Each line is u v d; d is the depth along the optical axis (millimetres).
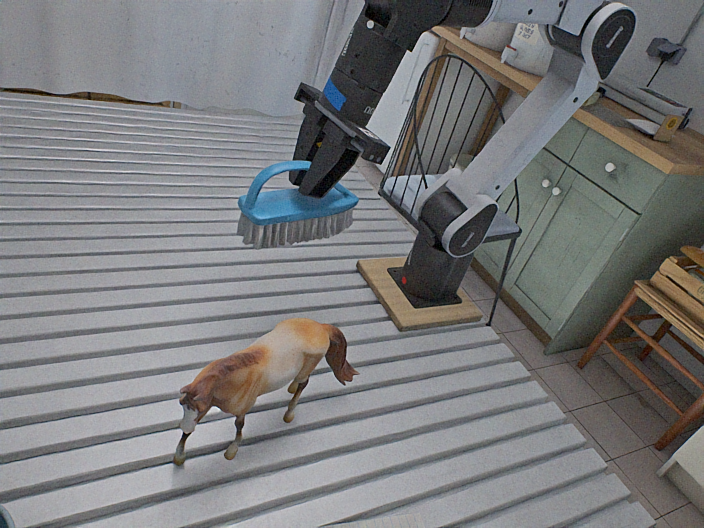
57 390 523
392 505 525
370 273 804
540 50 2191
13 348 548
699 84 2183
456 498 547
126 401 536
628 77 2437
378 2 504
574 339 2226
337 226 634
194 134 1048
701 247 2204
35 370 535
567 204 2061
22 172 794
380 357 684
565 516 566
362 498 518
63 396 520
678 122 1858
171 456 504
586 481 628
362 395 623
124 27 1021
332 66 1175
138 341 598
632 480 1786
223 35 1103
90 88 1071
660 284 1925
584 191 1986
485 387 699
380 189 2007
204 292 692
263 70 1184
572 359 2234
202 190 890
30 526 424
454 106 2979
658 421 2065
